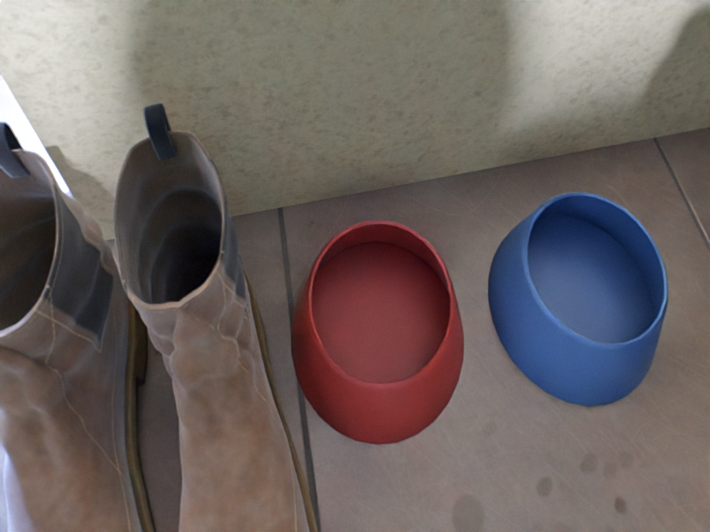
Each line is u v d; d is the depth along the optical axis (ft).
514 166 1.928
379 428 1.455
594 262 1.735
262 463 1.246
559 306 1.665
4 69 1.245
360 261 1.714
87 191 1.579
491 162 1.899
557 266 1.725
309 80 1.461
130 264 1.143
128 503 1.286
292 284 1.703
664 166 1.947
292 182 1.747
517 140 1.841
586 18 1.515
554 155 1.949
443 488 1.454
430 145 1.762
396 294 1.667
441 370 1.439
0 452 1.462
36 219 1.321
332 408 1.468
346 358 1.574
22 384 1.100
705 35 1.668
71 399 1.199
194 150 1.220
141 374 1.518
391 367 1.566
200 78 1.380
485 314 1.677
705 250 1.799
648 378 1.602
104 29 1.227
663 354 1.636
